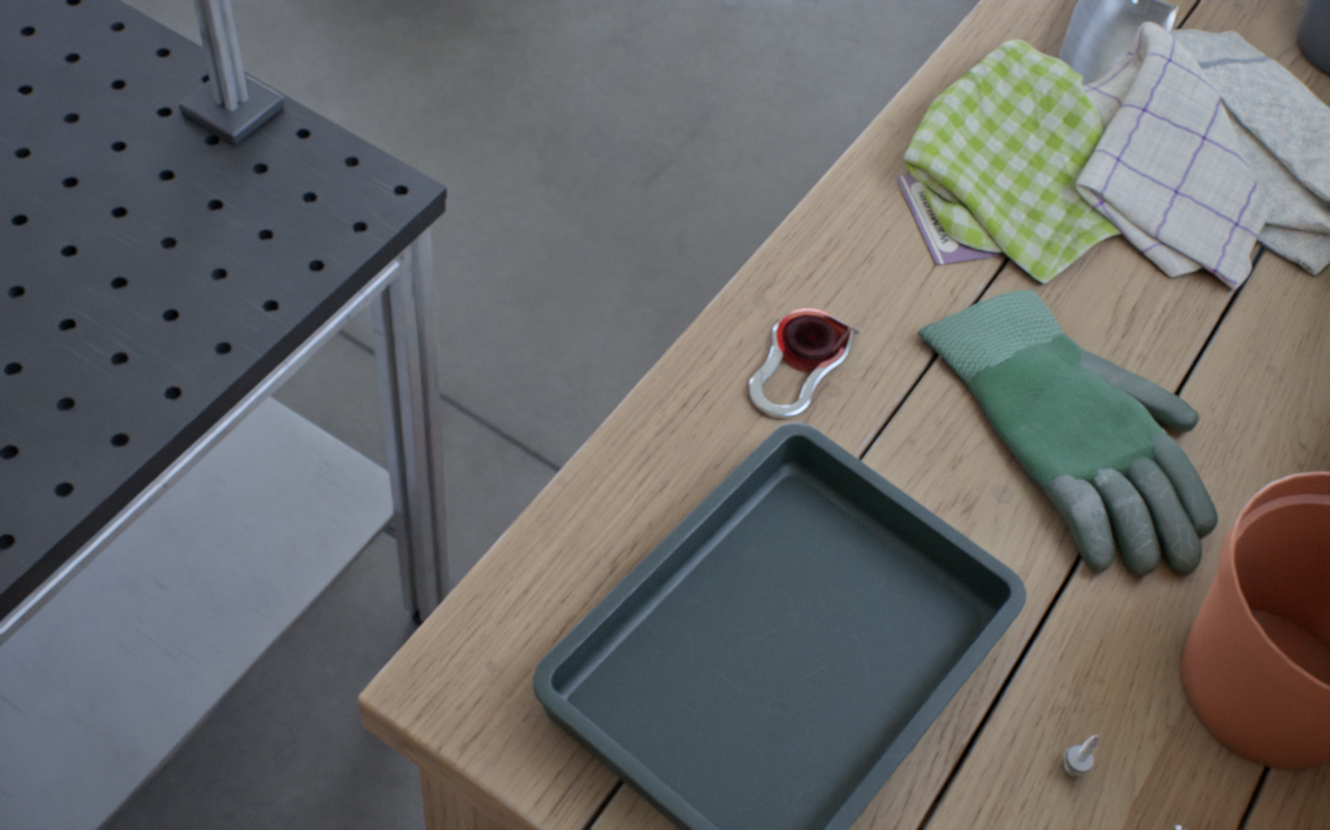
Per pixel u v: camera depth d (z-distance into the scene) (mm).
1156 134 1051
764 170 2303
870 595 849
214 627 1516
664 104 2364
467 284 2109
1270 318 1011
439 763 777
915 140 1029
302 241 1177
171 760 1668
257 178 1210
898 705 811
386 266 1242
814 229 1014
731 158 2310
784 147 2337
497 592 828
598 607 791
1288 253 1038
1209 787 806
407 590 1737
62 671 1473
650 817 763
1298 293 1027
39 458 1039
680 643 819
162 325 1116
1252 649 737
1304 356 994
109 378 1083
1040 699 826
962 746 805
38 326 1103
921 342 966
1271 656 726
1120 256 1029
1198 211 1031
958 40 1144
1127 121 1054
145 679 1477
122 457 1046
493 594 827
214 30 1167
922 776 792
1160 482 892
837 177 1045
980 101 1062
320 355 2011
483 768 769
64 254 1154
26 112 1225
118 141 1218
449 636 810
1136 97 1057
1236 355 988
